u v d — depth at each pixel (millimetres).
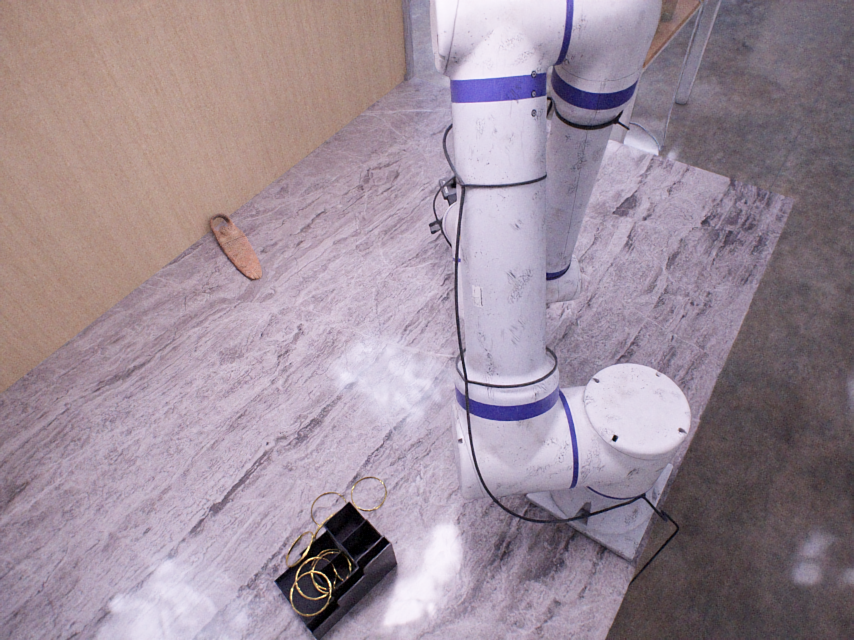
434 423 1192
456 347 1310
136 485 1129
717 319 1335
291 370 1286
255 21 1421
